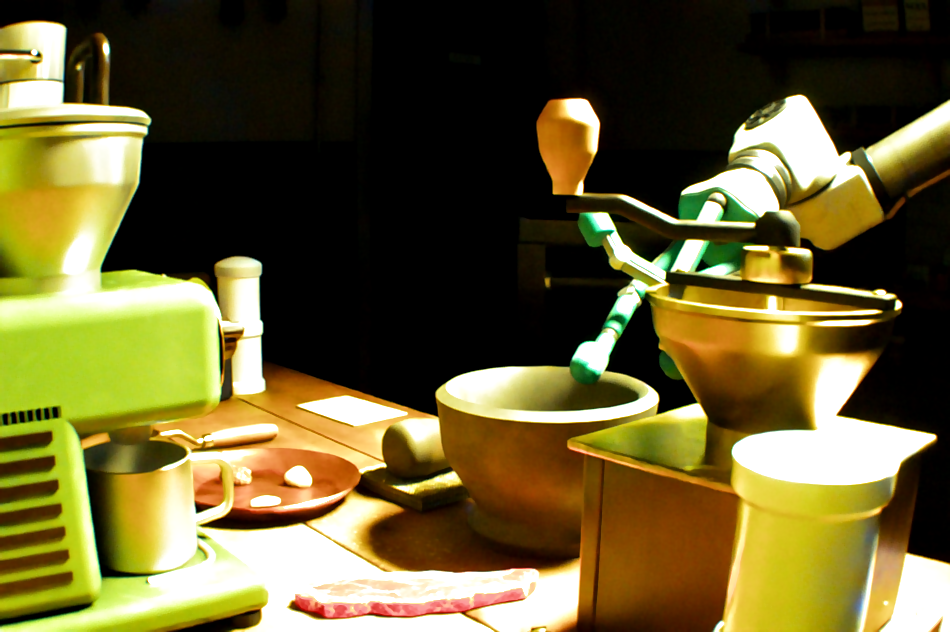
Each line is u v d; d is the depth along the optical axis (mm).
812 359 350
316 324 3070
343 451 800
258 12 2757
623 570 407
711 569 367
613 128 3660
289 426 879
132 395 406
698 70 3292
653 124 3497
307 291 3030
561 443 529
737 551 266
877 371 1438
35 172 365
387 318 3267
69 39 2347
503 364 3669
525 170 3620
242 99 2772
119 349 400
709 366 375
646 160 3546
